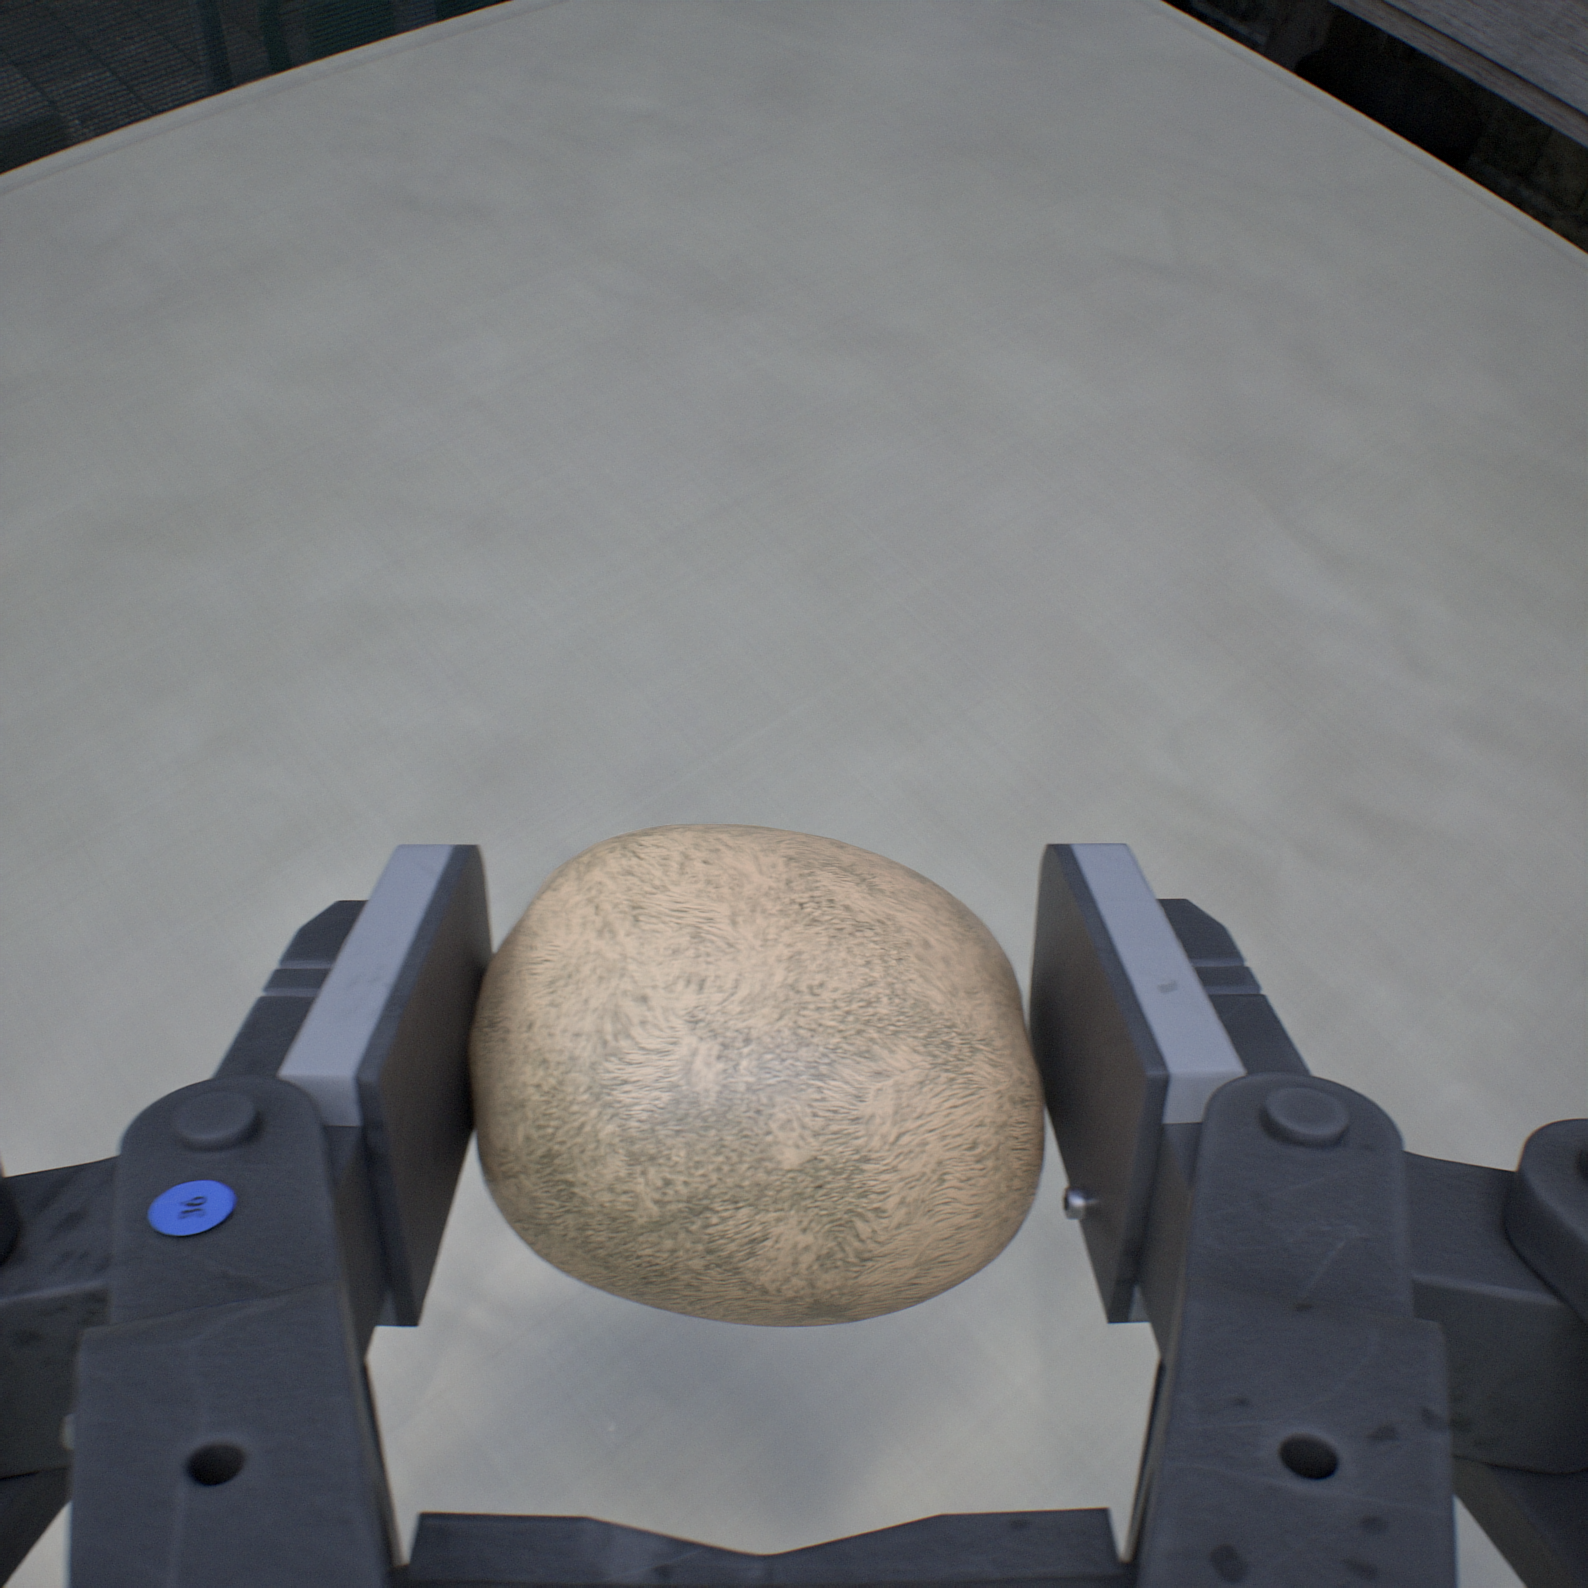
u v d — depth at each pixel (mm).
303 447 335
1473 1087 257
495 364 357
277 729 286
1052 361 374
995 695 304
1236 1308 62
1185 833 287
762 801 284
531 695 296
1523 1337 76
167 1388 57
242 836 271
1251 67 489
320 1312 62
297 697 291
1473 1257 78
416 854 118
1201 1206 76
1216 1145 81
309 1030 93
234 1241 73
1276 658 317
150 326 360
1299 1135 80
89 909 259
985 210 415
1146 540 336
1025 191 423
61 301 364
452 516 325
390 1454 208
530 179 409
